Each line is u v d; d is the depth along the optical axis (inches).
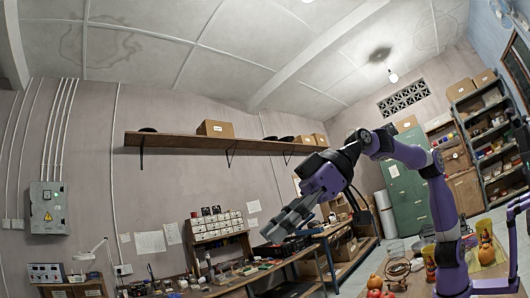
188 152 90.55
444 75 108.75
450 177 98.44
